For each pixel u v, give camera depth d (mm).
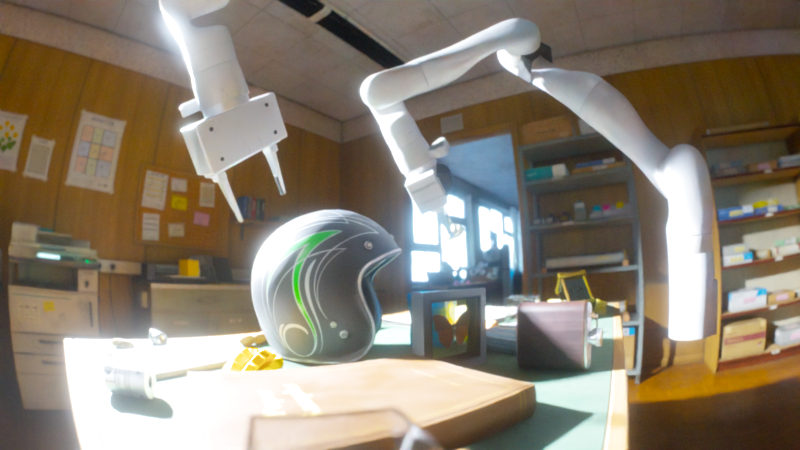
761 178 1575
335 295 512
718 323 1567
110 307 1925
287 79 3265
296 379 333
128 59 2126
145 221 2270
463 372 356
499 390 285
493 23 2473
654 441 1053
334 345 513
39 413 908
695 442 886
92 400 222
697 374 1613
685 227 431
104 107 1984
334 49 2833
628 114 517
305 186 3801
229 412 222
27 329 965
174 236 2480
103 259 1938
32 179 1460
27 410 859
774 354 1207
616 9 2047
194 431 177
